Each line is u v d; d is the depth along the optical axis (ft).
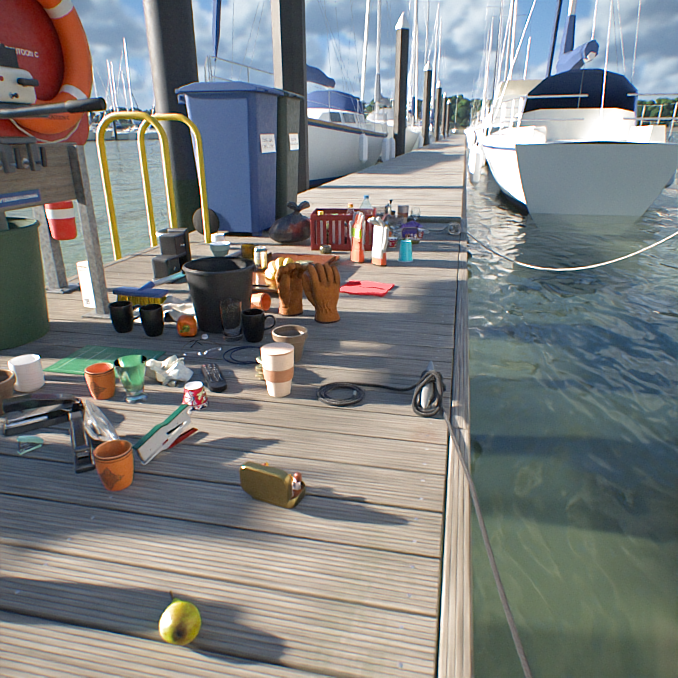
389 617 2.738
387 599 2.845
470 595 2.868
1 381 4.833
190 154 13.656
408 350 6.062
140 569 3.046
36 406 4.482
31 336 6.325
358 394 4.980
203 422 4.578
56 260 8.281
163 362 5.652
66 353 6.026
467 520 3.413
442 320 7.016
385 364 5.695
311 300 6.946
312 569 3.041
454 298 7.932
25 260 6.064
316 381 5.324
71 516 3.471
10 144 5.688
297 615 2.752
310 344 6.245
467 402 4.892
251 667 2.489
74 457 4.018
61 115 7.592
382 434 4.386
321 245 10.952
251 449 4.186
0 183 5.592
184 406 4.249
